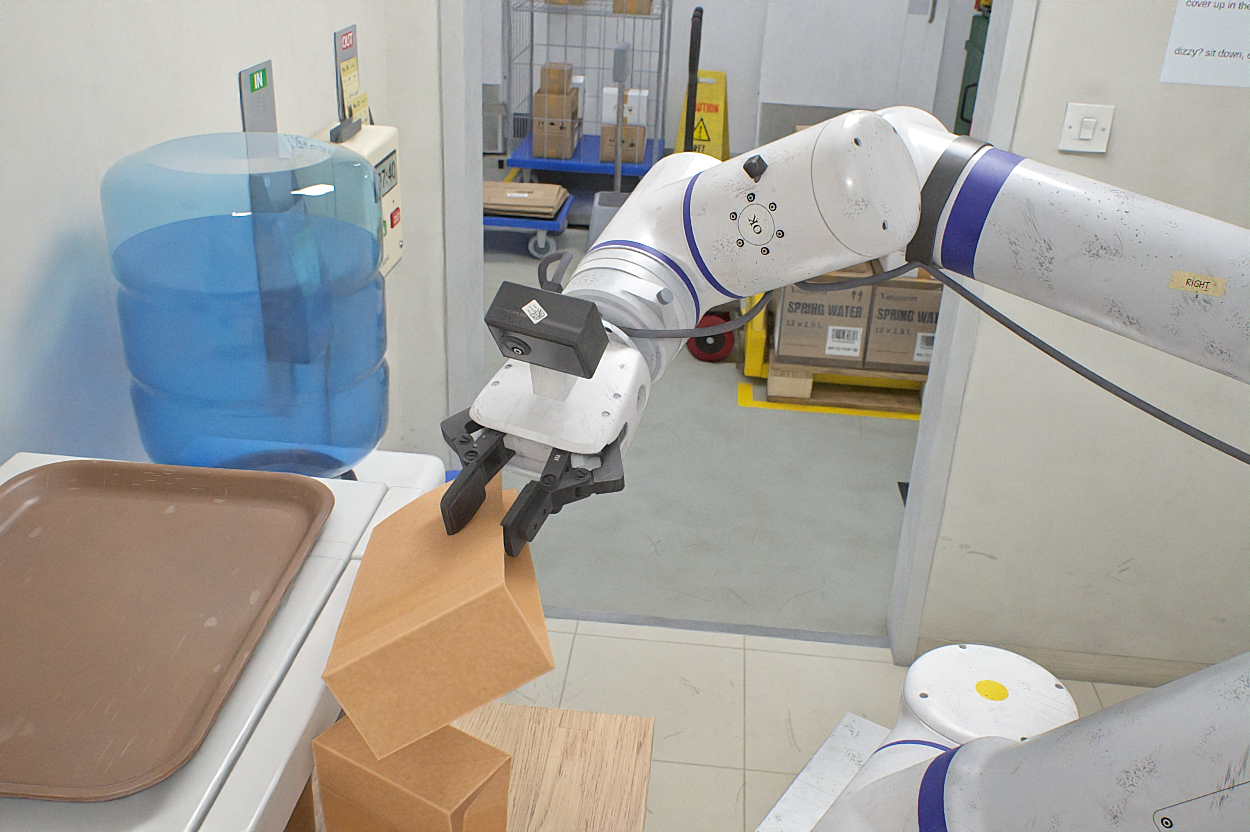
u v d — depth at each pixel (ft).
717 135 21.329
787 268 2.645
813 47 21.530
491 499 2.517
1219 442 2.539
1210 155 7.032
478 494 2.451
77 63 3.805
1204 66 6.816
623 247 2.746
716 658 8.786
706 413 12.683
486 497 2.548
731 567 9.932
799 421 12.608
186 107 4.605
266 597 2.645
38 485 2.994
